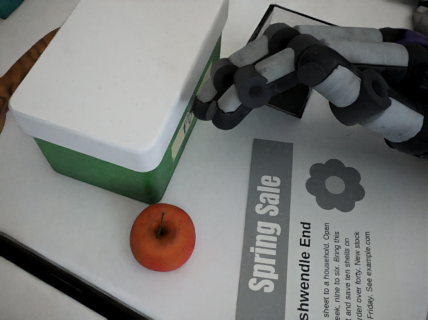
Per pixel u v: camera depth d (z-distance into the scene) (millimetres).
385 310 402
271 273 417
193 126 486
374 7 593
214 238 434
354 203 453
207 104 355
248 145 486
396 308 403
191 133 493
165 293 408
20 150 479
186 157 478
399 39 342
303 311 400
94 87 372
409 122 302
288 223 441
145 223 383
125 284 411
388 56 311
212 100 354
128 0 423
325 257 425
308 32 338
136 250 379
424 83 318
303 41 309
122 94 369
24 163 471
